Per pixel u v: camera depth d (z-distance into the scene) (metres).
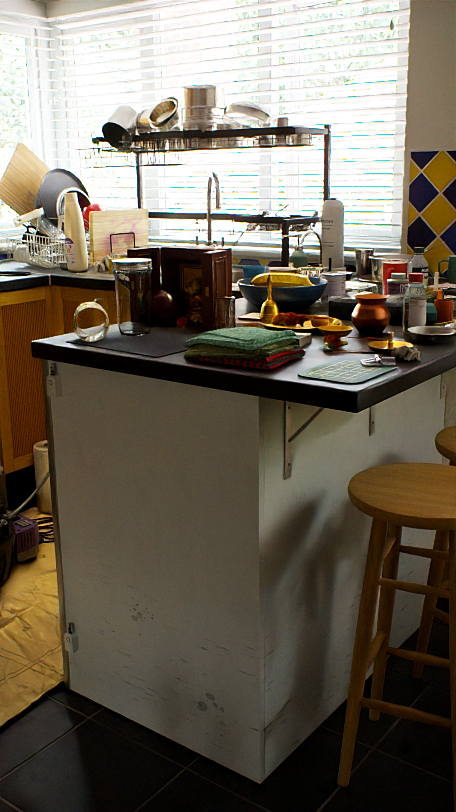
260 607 1.715
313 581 1.880
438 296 2.212
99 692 2.095
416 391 2.180
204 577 1.788
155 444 1.791
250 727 1.800
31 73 3.978
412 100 2.876
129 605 1.955
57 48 3.989
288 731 1.889
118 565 1.948
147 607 1.918
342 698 2.091
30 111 4.022
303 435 1.753
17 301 3.154
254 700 1.776
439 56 2.789
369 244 3.232
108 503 1.923
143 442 1.812
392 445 2.110
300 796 1.786
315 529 1.853
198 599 1.813
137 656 1.976
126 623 1.975
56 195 3.654
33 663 2.267
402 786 1.811
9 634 2.418
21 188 3.639
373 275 2.780
